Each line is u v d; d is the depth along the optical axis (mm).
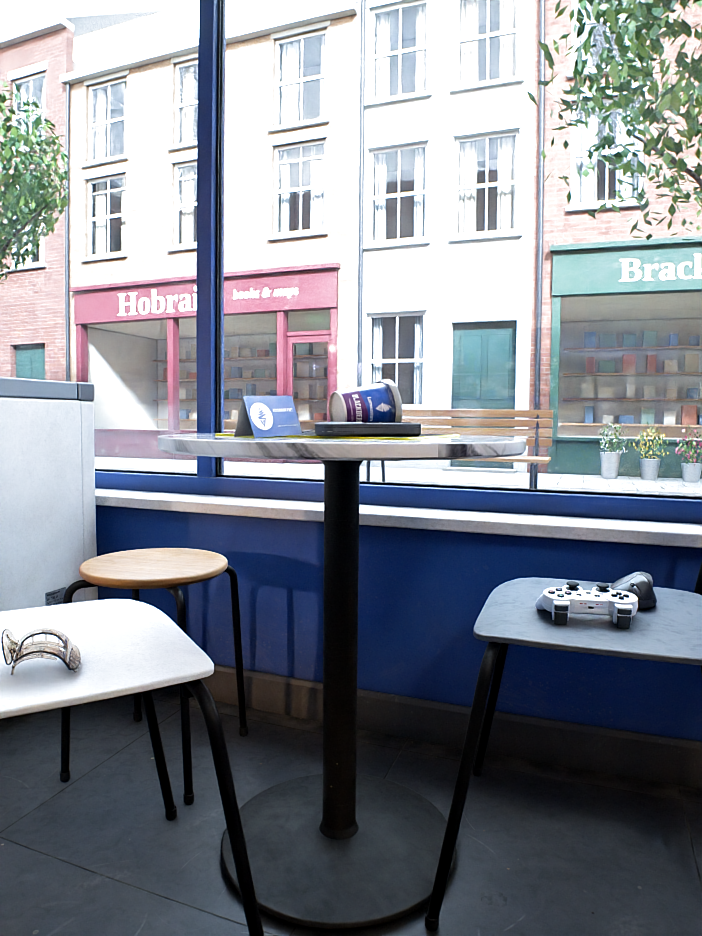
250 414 925
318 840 1083
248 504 1613
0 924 909
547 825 1177
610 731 1352
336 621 1061
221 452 811
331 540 1055
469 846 1119
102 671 770
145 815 1197
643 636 915
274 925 931
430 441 837
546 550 1385
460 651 1469
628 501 1410
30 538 1535
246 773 1355
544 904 974
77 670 772
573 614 1028
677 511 1375
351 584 1062
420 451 786
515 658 1424
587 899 983
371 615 1543
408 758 1424
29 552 1533
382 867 1025
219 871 1047
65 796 1249
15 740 1465
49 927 909
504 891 1005
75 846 1098
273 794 1240
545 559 1387
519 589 1184
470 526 1402
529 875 1041
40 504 1561
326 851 1056
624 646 866
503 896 993
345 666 1067
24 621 951
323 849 1061
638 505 1403
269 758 1418
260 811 1181
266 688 1649
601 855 1089
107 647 858
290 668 1633
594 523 1357
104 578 1239
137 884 1010
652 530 1272
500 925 932
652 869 1048
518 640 896
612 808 1228
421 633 1500
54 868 1039
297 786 1268
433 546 1476
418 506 1586
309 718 1609
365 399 1118
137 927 918
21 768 1346
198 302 1776
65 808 1209
